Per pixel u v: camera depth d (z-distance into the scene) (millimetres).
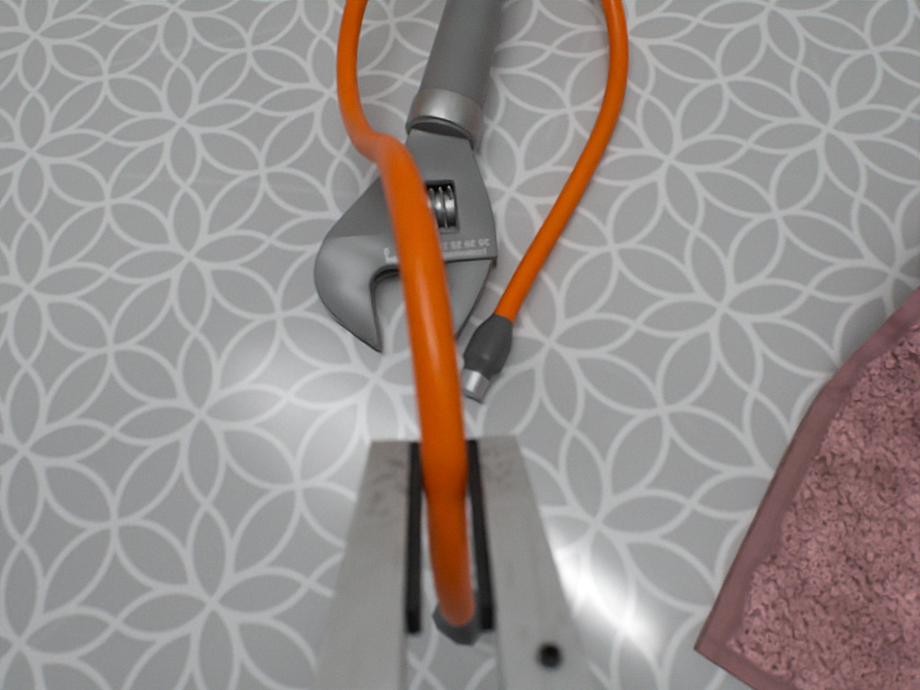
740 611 174
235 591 187
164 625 185
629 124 231
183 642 183
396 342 209
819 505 182
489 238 206
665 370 201
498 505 93
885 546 177
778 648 171
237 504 195
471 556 187
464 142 214
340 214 225
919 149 221
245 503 195
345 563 84
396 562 84
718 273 211
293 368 208
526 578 82
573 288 212
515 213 222
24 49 257
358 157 232
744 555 179
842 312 204
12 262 226
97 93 248
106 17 260
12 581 191
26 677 182
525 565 83
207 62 250
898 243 211
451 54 214
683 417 196
